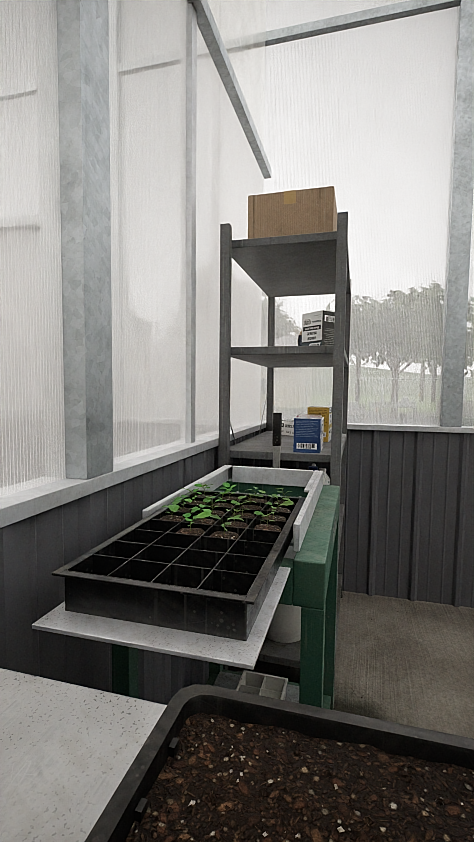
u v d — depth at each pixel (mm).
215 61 1648
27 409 781
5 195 718
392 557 2526
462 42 2235
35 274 790
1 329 719
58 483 840
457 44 2282
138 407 1178
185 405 1501
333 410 1565
